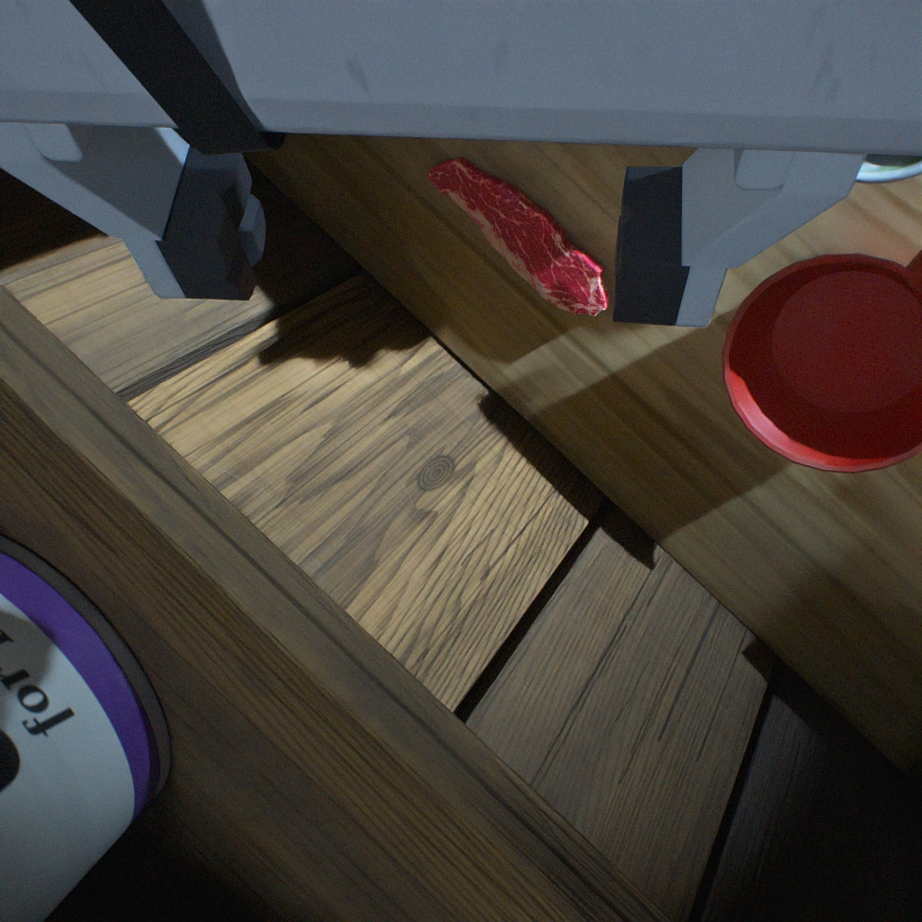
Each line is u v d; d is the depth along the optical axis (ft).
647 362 2.006
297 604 0.791
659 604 2.092
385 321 2.182
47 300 1.690
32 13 0.299
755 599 2.159
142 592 0.820
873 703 2.144
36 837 0.774
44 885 0.797
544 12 0.280
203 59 0.299
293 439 1.819
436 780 0.763
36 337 0.809
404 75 0.306
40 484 0.815
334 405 1.933
